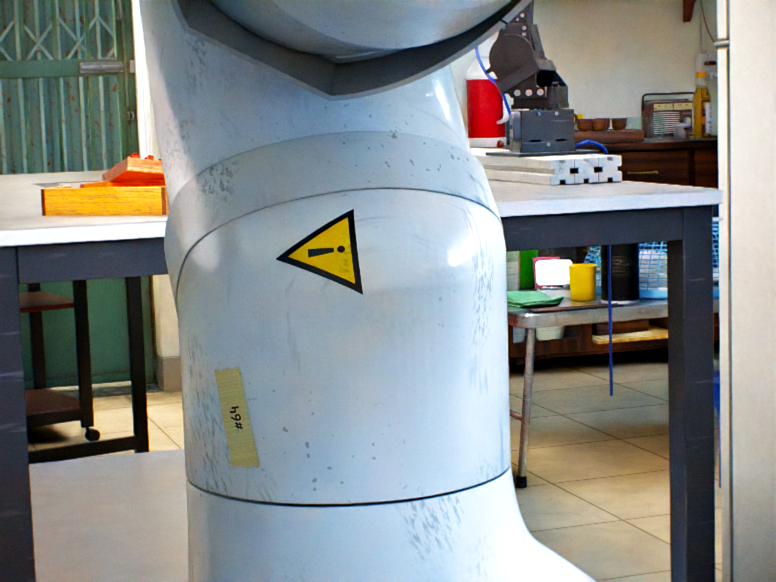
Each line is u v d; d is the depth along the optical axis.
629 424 4.866
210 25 0.505
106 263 1.938
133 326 4.363
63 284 5.728
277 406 0.489
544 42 6.021
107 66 5.662
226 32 0.507
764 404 2.827
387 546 0.492
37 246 1.910
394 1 0.420
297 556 0.493
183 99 0.531
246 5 0.480
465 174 0.526
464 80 5.933
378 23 0.439
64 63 5.637
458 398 0.499
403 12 0.427
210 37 0.502
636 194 2.149
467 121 5.827
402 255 0.487
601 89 6.117
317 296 0.482
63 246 1.920
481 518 0.509
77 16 8.065
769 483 2.830
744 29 2.805
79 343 4.808
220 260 0.495
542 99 2.530
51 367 5.745
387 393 0.487
